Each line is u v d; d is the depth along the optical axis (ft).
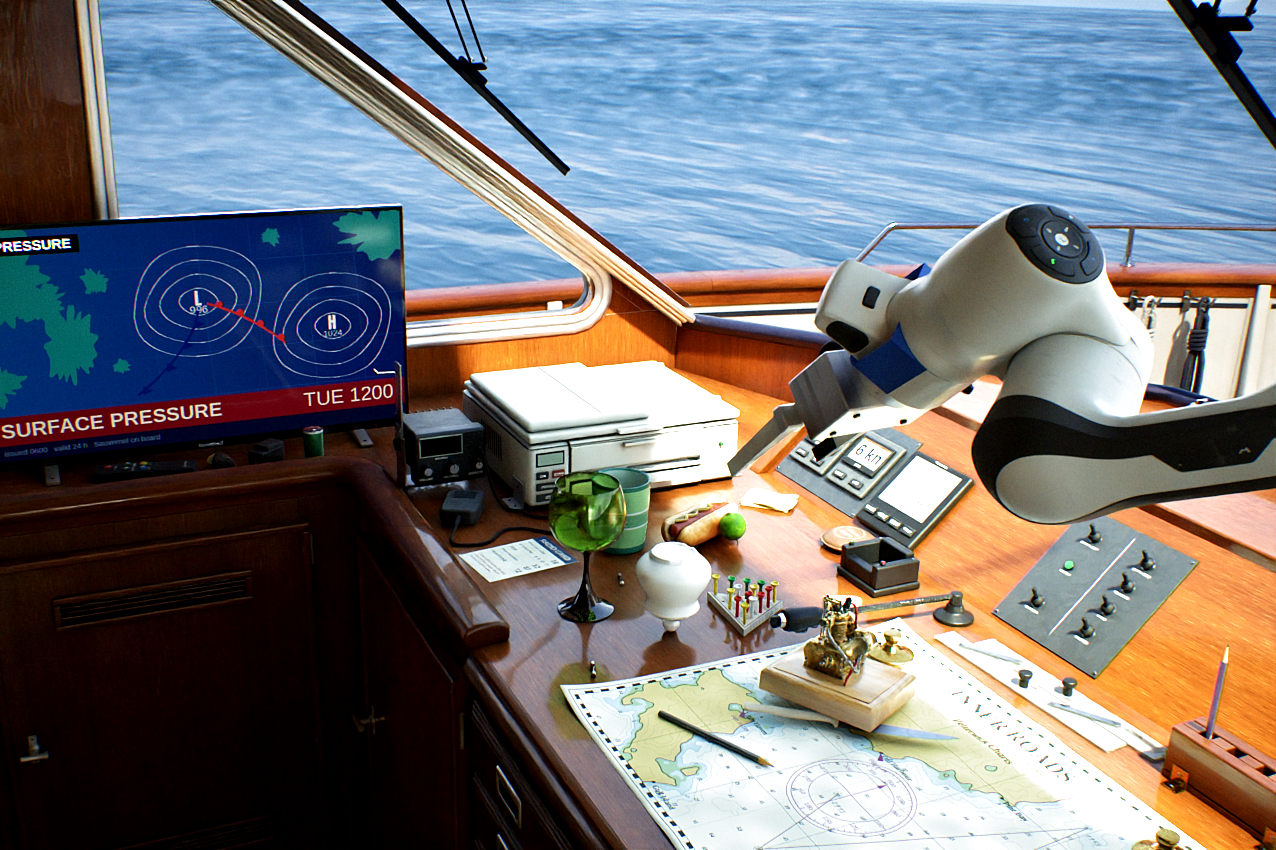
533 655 5.345
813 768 4.600
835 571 6.196
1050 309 2.793
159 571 6.890
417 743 6.346
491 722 5.268
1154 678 5.057
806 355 8.559
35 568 6.584
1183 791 4.494
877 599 5.916
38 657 6.748
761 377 8.888
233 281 7.272
